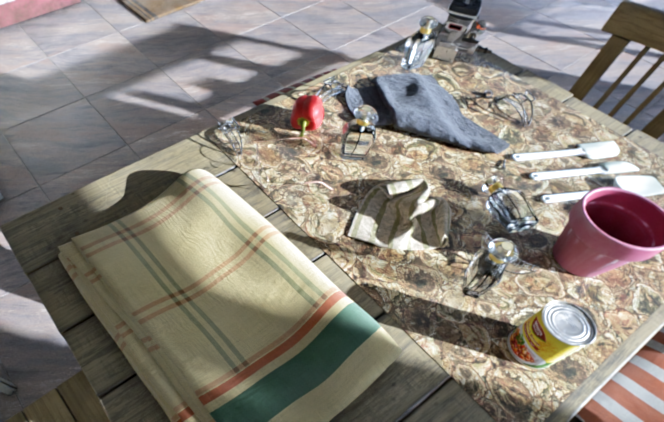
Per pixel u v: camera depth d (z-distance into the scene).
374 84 1.157
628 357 0.758
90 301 0.775
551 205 0.939
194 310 0.748
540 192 0.958
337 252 0.868
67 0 2.794
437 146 1.033
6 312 1.647
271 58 2.531
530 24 2.749
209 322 0.738
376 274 0.841
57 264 0.848
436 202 0.882
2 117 2.236
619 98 2.361
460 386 0.727
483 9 2.842
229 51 2.565
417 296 0.816
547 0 2.903
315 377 0.684
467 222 0.911
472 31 1.147
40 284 0.824
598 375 0.740
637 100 2.352
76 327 0.778
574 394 0.722
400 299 0.813
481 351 0.759
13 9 2.648
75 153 2.102
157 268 0.793
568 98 1.143
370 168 0.992
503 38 2.665
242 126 1.063
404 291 0.822
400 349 0.710
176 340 0.708
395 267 0.850
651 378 0.992
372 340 0.697
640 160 1.013
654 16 1.211
